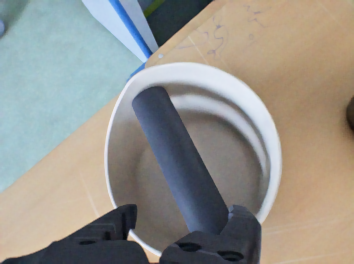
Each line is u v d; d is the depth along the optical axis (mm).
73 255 70
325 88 272
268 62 289
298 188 253
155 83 204
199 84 206
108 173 217
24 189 305
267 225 250
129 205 142
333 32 285
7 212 301
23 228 293
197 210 172
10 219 299
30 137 1210
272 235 248
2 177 1186
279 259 242
